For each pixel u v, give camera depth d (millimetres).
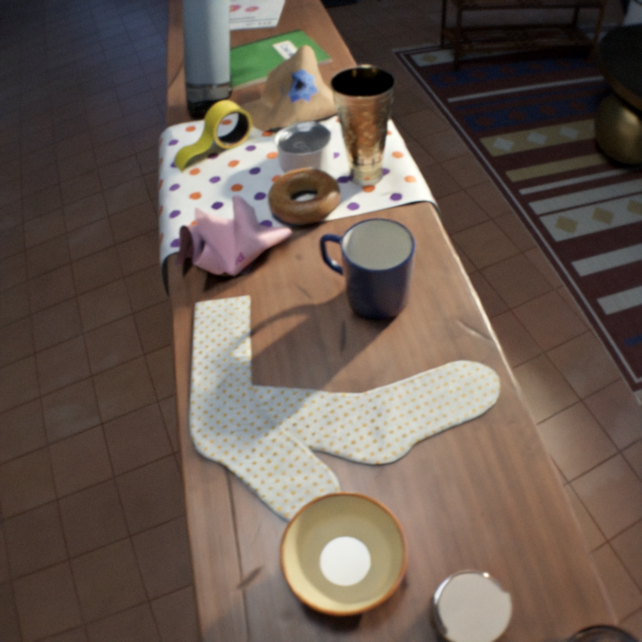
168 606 1358
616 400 1606
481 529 500
